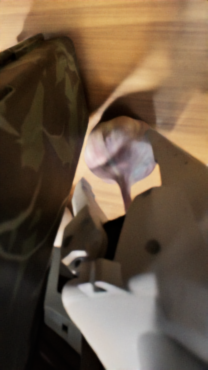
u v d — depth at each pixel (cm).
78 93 13.3
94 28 14.3
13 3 16.3
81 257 6.1
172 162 7.9
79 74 14.4
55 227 7.2
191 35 11.9
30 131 6.7
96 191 18.3
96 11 14.0
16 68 8.3
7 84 6.6
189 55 12.3
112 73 14.7
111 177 12.3
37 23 16.0
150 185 15.9
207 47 11.7
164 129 14.2
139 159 11.8
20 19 16.4
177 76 12.9
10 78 7.1
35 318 123.8
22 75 7.4
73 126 11.2
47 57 9.7
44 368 115.0
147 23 12.8
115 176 12.0
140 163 11.7
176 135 13.9
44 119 7.9
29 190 6.0
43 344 116.7
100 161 12.6
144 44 13.3
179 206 5.2
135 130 12.5
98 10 13.9
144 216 5.4
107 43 14.3
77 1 14.3
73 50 13.8
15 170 5.5
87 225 7.0
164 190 6.0
